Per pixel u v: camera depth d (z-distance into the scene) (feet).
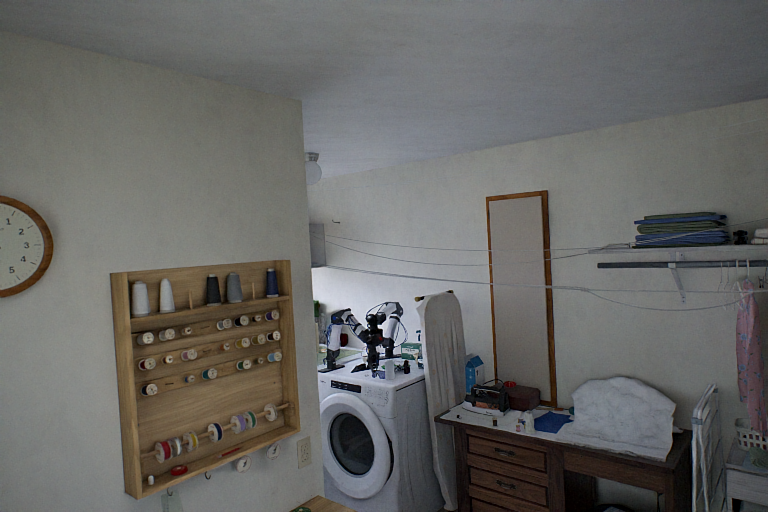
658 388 9.336
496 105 7.628
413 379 10.448
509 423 9.461
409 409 10.320
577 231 10.124
